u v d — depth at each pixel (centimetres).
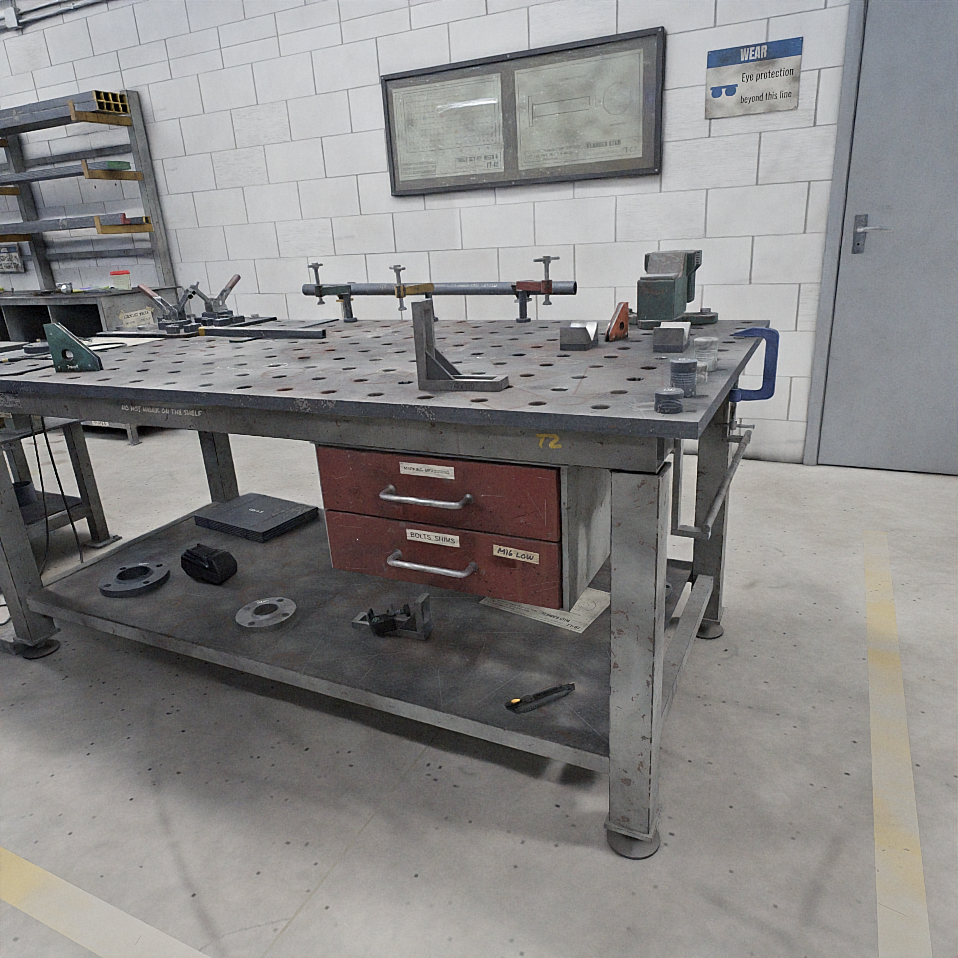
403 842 138.9
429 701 147.9
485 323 204.1
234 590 200.1
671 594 180.8
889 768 149.7
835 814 139.2
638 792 127.7
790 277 306.9
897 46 266.0
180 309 224.2
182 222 445.5
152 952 120.3
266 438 427.9
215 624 182.9
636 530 110.8
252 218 421.0
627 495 109.6
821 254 299.0
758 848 132.9
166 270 456.7
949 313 286.2
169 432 455.4
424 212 371.6
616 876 129.0
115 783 158.9
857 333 302.8
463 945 118.3
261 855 138.0
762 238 306.7
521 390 119.0
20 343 241.4
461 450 121.2
